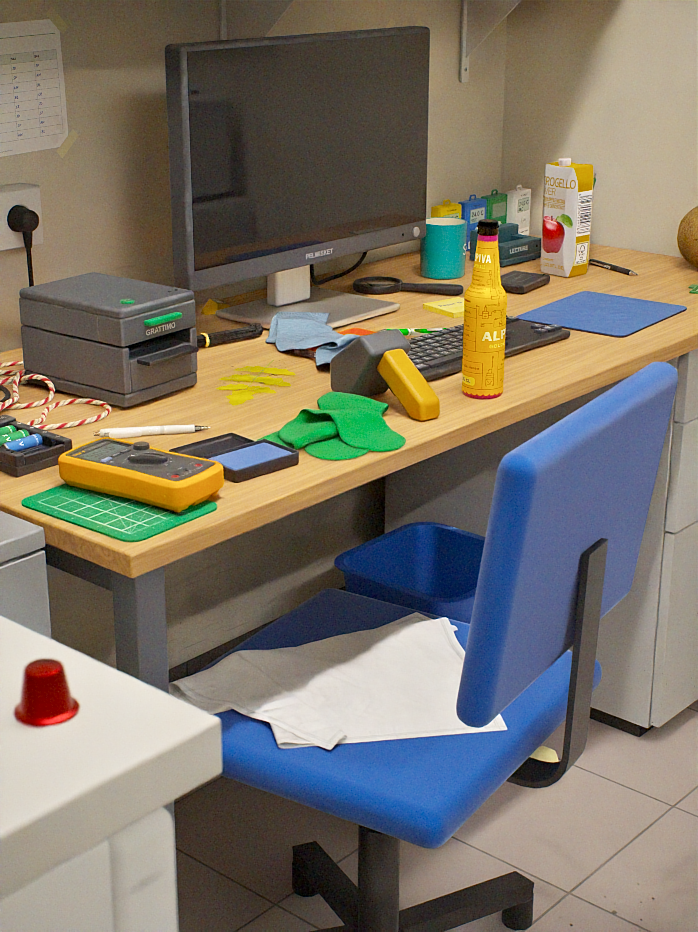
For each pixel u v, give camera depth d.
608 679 2.576
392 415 1.872
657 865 2.229
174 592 2.564
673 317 2.342
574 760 1.670
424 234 2.496
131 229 2.309
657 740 2.569
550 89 2.887
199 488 1.552
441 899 1.998
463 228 2.570
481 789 1.601
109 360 1.877
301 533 2.789
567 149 2.896
